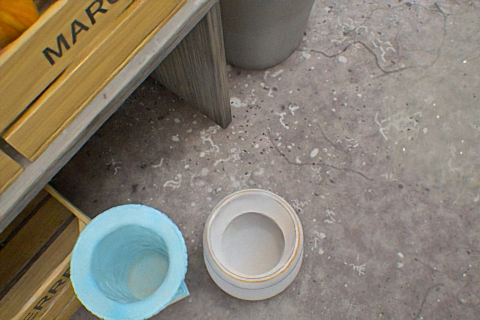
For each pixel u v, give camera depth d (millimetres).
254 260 989
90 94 593
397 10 1171
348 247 1002
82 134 601
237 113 1100
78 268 725
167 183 1054
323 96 1108
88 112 600
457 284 974
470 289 970
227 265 876
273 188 1045
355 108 1097
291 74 1127
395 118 1087
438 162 1053
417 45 1141
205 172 1059
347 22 1165
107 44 561
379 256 995
